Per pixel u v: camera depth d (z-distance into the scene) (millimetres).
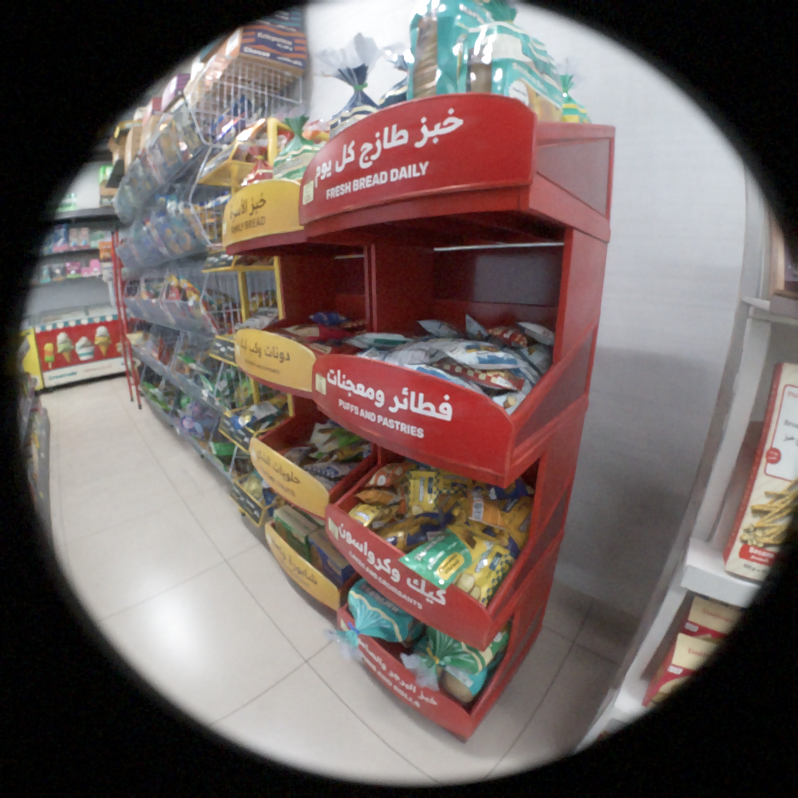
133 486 1803
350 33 1224
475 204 406
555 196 423
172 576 1234
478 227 703
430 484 861
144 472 1952
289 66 1316
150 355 2381
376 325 838
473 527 777
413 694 743
